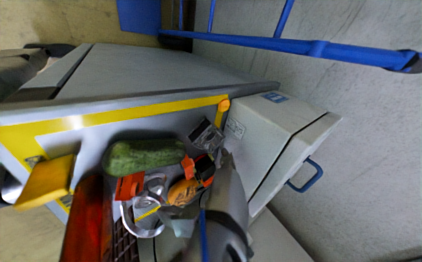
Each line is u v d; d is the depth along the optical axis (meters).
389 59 0.179
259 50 0.527
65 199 0.207
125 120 0.196
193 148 0.336
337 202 0.397
